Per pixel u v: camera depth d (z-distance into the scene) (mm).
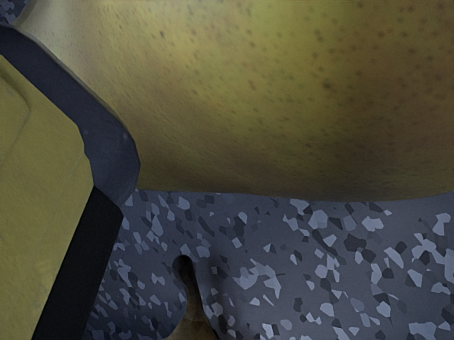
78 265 53
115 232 58
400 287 174
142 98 112
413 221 167
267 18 88
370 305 181
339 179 104
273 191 118
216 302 209
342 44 87
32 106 56
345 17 86
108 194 59
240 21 90
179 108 105
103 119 59
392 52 87
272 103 95
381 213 171
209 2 91
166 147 121
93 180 59
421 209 165
